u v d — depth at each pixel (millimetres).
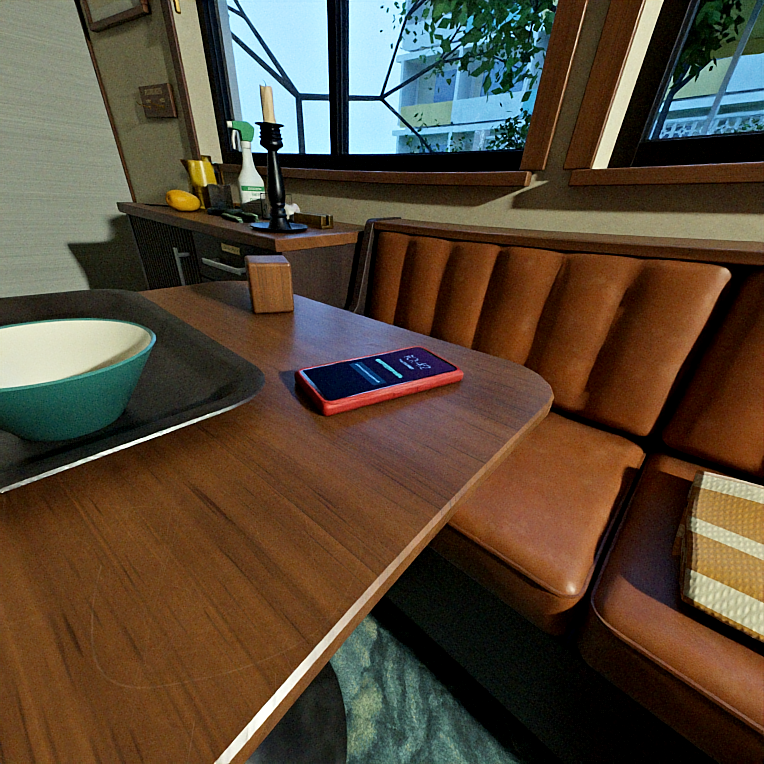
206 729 148
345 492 248
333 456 279
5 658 169
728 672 458
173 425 272
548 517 626
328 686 798
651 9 775
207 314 553
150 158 2107
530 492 667
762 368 669
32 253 2168
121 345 333
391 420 324
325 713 762
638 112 864
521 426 323
